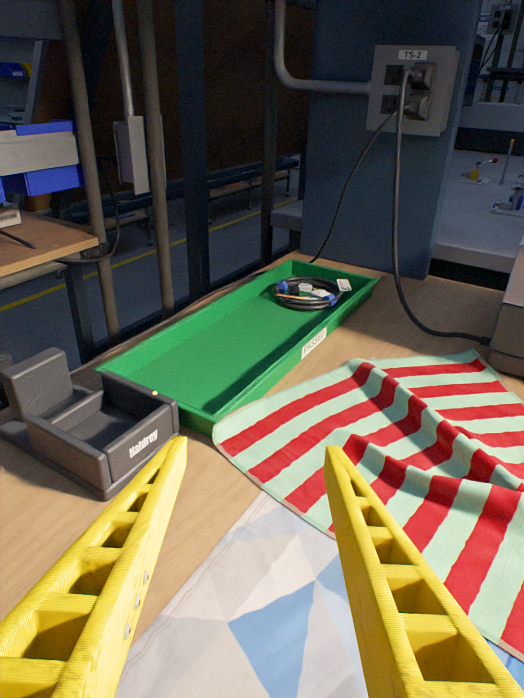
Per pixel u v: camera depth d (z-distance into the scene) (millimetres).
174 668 286
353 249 895
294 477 424
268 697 274
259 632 306
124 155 929
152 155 915
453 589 334
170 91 1445
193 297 1239
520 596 331
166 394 480
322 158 853
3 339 2324
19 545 357
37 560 347
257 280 752
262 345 625
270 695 275
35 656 72
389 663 68
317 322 688
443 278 939
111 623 70
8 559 347
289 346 625
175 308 1969
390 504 401
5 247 915
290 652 296
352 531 98
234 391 533
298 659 292
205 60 1464
